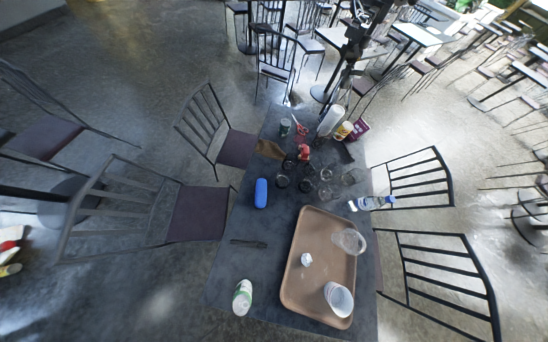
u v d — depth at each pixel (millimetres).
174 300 962
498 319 423
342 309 450
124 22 2460
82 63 1866
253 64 2332
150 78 1888
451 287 553
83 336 823
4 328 777
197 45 2385
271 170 683
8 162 1196
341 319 464
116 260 1013
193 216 802
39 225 1035
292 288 487
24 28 2026
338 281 513
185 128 1600
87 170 1262
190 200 838
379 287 761
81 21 2332
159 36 2376
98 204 1156
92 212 464
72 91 1635
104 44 2107
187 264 1062
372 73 2698
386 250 1291
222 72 2134
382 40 2411
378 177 1644
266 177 664
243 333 933
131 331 866
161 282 995
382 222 1406
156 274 1011
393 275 1204
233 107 1837
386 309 1089
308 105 2045
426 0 3124
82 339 817
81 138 1389
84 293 911
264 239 548
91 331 839
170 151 1452
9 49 1834
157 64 2036
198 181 1352
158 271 1020
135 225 1127
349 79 635
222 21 2912
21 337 775
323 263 534
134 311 909
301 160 701
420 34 2019
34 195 902
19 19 1939
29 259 940
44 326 813
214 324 935
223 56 2329
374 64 2859
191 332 903
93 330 842
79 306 879
